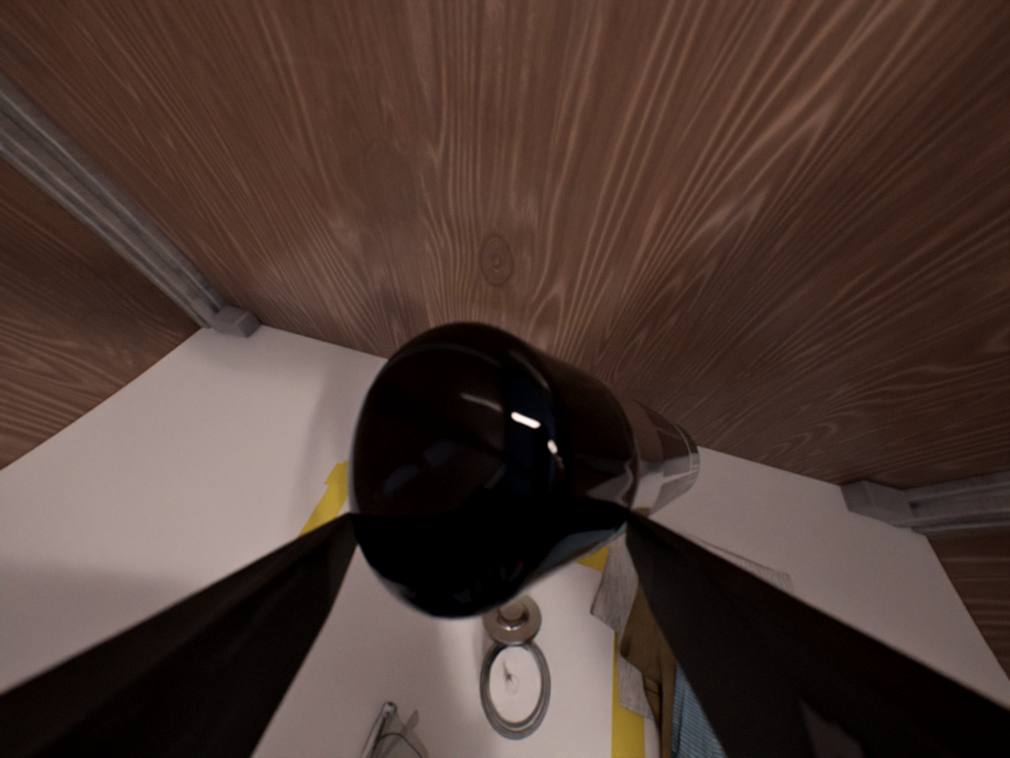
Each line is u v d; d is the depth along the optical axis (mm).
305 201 290
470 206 251
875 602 344
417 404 70
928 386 275
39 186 328
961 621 345
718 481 394
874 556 366
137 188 337
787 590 329
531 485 56
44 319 348
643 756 273
